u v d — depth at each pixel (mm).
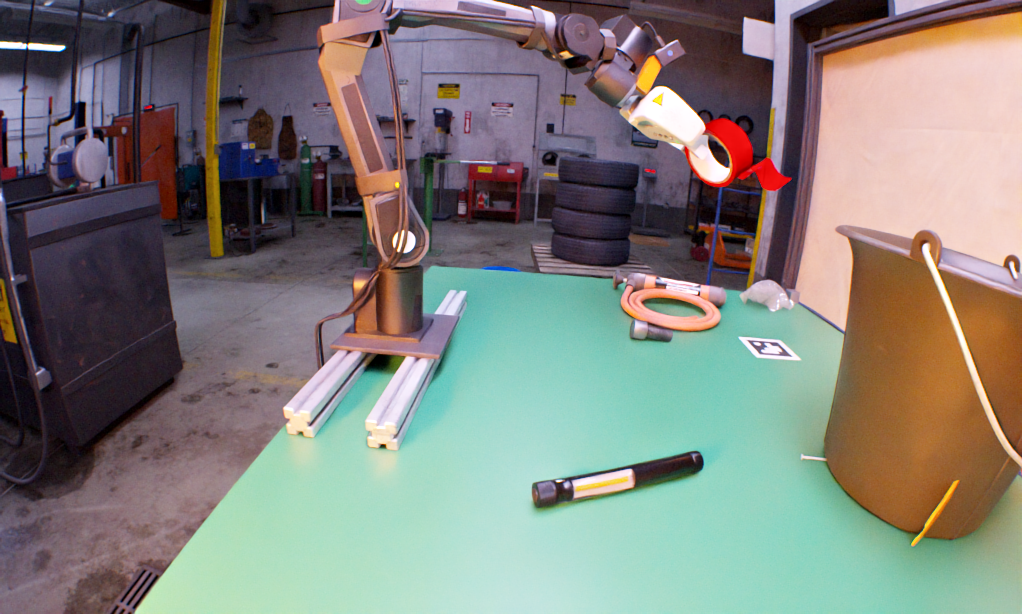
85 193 1121
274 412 1694
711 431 467
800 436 453
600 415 494
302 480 356
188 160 7128
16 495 895
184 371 1908
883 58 614
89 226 1162
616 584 279
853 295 366
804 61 2136
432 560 293
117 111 6766
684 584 276
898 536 288
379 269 547
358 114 468
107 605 715
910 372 279
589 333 726
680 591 270
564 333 720
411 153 7022
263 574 256
